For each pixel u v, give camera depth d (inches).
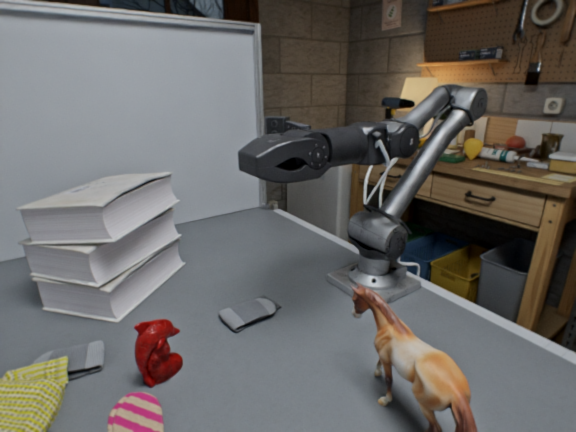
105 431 17.91
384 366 18.45
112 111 37.05
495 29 68.56
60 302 27.09
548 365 21.95
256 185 49.40
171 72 39.22
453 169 57.86
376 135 23.85
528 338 24.46
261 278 31.96
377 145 24.49
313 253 36.63
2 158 33.07
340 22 96.90
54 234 25.10
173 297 29.17
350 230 29.90
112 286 25.57
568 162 51.95
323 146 21.54
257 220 45.60
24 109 32.98
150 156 40.42
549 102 63.58
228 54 42.20
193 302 28.49
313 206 92.09
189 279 31.86
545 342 24.08
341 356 22.76
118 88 36.78
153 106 39.14
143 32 36.65
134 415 18.56
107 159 38.03
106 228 24.17
